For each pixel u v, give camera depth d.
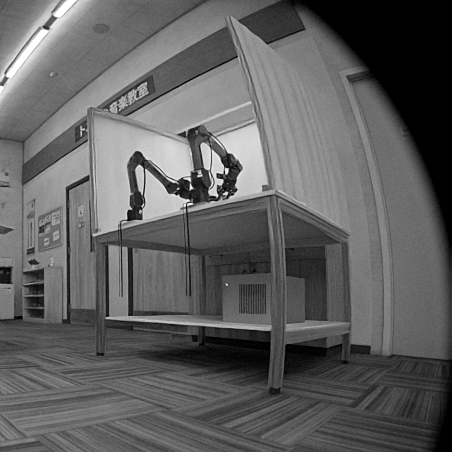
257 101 1.077
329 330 1.369
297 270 1.998
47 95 5.217
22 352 2.453
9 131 6.620
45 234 6.315
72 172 5.423
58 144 5.751
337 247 1.904
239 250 2.276
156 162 2.484
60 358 2.184
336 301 1.889
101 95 4.556
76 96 5.169
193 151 1.517
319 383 1.219
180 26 2.966
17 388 1.416
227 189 1.793
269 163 1.092
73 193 5.435
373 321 1.744
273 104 1.118
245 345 2.485
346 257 1.521
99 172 2.278
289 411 0.933
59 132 5.742
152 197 2.470
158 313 3.897
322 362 1.670
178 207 2.582
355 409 0.830
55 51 3.950
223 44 2.516
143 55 3.635
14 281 7.239
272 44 2.036
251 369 1.641
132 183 1.963
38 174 6.541
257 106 1.078
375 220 1.651
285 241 1.919
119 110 4.200
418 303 1.422
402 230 1.490
